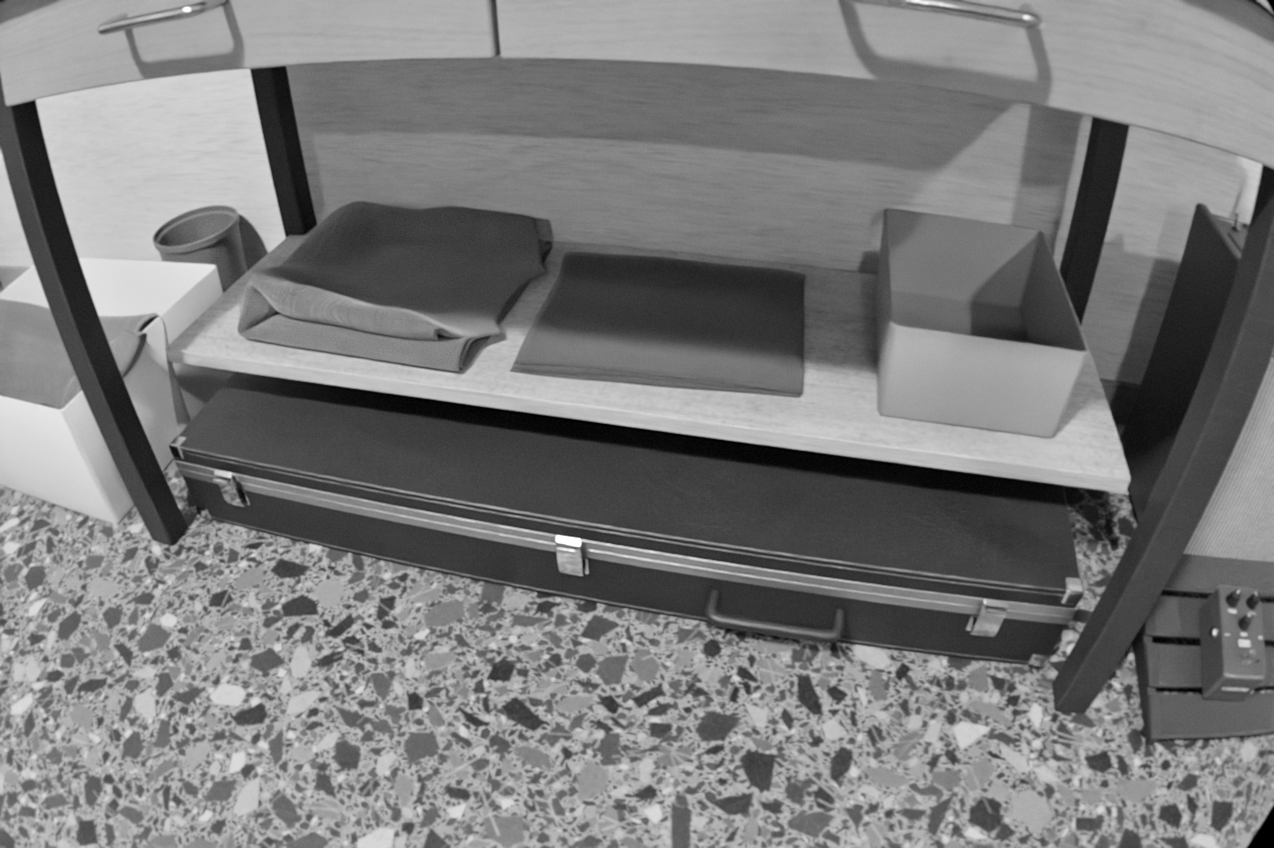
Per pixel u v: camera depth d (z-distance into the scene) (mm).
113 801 701
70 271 764
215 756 759
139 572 957
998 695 796
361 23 509
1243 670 674
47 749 737
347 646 877
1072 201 971
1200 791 655
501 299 1011
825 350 925
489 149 1142
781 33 455
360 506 918
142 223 1381
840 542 810
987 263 966
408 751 776
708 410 846
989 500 845
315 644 879
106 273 1237
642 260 1052
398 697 826
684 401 859
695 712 808
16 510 1041
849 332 952
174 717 793
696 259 1096
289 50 532
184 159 1272
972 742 756
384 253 1093
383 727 797
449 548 923
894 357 781
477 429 963
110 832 671
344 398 1018
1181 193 911
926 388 794
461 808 728
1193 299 838
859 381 878
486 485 889
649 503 862
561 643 880
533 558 896
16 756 721
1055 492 848
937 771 735
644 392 873
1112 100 419
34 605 902
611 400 864
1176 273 978
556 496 874
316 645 878
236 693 823
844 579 802
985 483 865
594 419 866
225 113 1200
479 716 809
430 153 1167
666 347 925
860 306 997
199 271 1181
